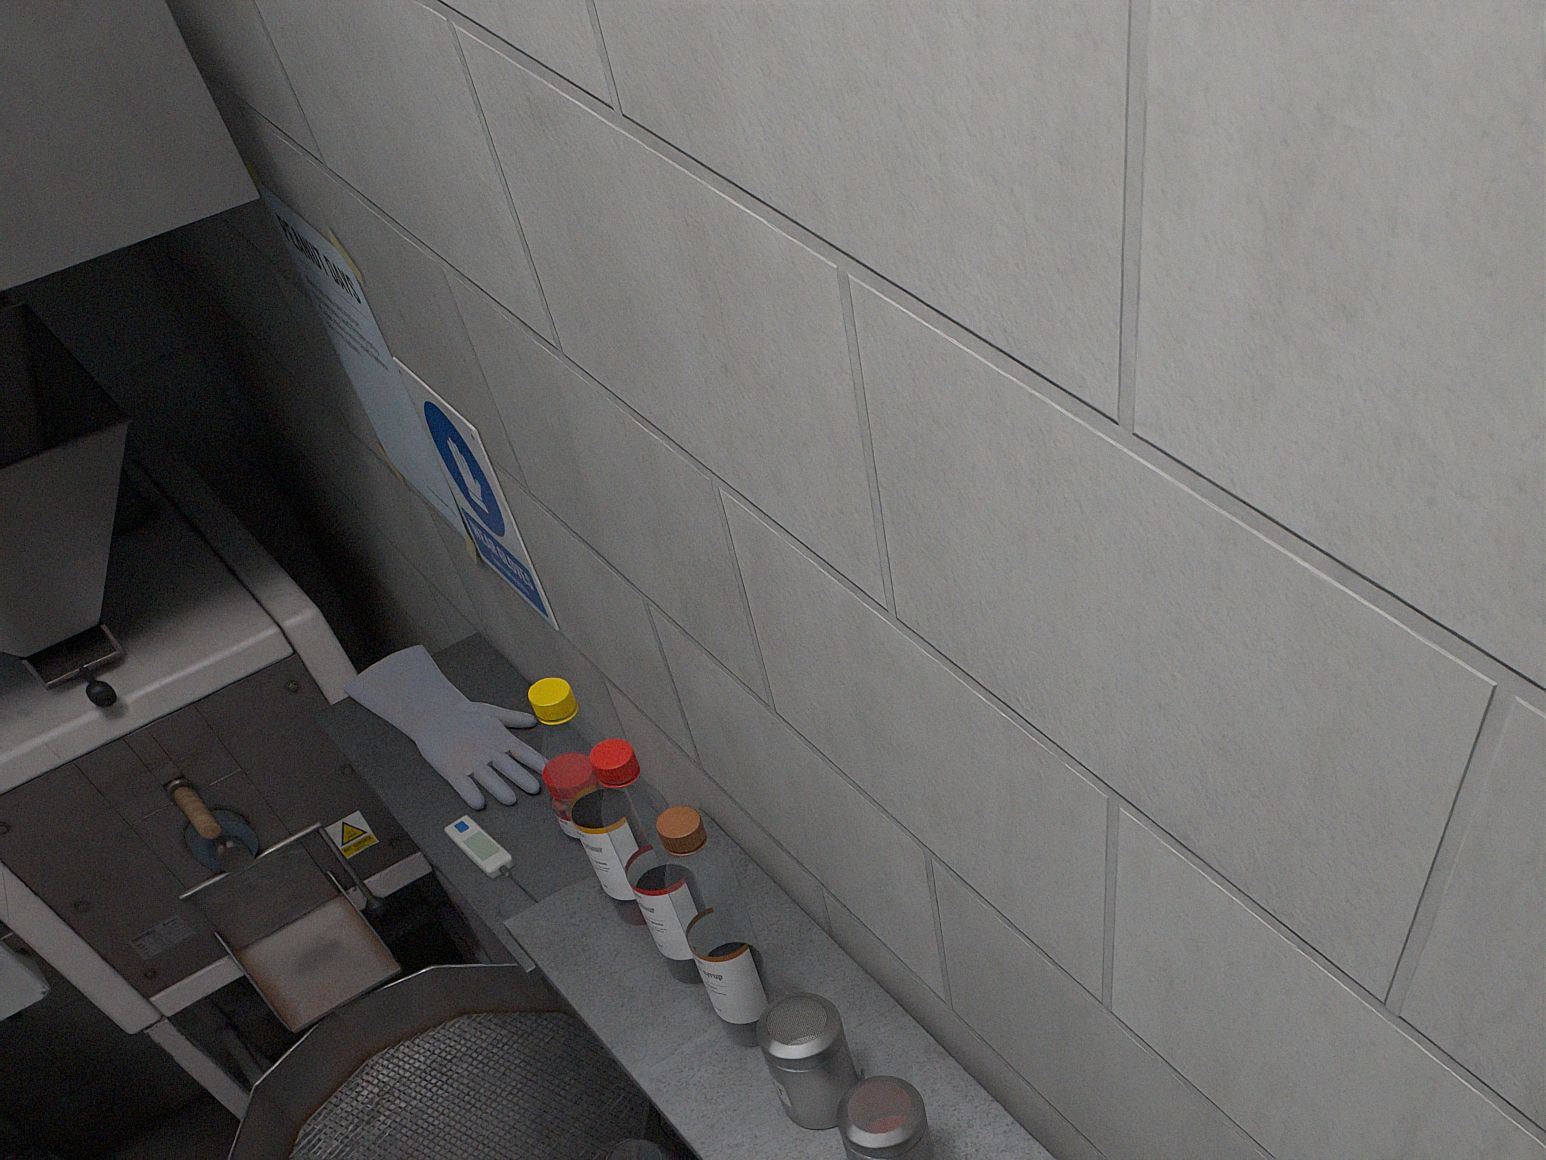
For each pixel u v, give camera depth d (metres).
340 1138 2.140
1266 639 0.535
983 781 0.815
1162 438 0.513
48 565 1.610
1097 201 0.467
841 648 0.862
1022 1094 1.113
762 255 0.657
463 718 1.590
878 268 0.590
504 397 1.087
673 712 1.245
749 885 1.314
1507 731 0.465
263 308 1.574
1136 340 0.493
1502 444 0.400
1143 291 0.476
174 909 1.969
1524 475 0.400
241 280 1.577
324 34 0.927
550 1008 2.255
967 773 0.826
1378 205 0.385
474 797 1.530
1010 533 0.632
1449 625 0.457
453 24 0.767
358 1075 2.207
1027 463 0.589
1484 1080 0.597
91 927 1.904
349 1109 2.204
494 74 0.765
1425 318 0.395
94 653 1.715
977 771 0.814
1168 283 0.464
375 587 2.127
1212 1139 0.866
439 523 1.526
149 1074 2.914
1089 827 0.745
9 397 1.680
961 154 0.506
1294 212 0.408
